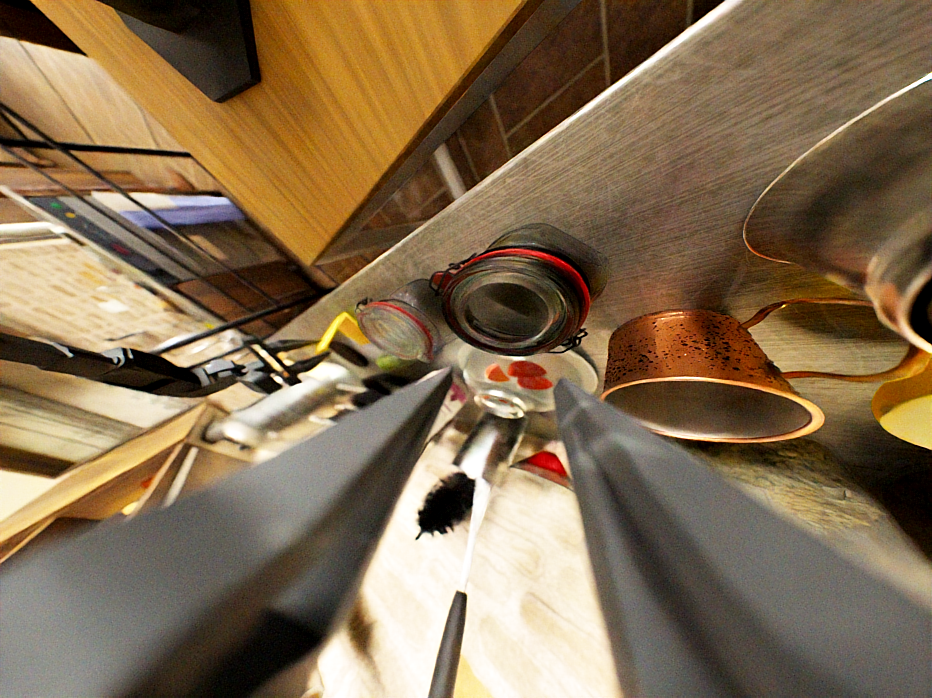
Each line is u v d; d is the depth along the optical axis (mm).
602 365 237
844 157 74
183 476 625
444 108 155
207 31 169
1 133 2288
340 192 243
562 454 461
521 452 504
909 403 95
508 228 165
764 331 147
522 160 130
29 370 1245
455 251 201
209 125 247
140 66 225
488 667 263
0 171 1282
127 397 1482
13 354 188
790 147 90
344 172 222
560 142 117
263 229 1614
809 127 85
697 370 106
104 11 196
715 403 144
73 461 1330
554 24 129
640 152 108
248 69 177
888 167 59
